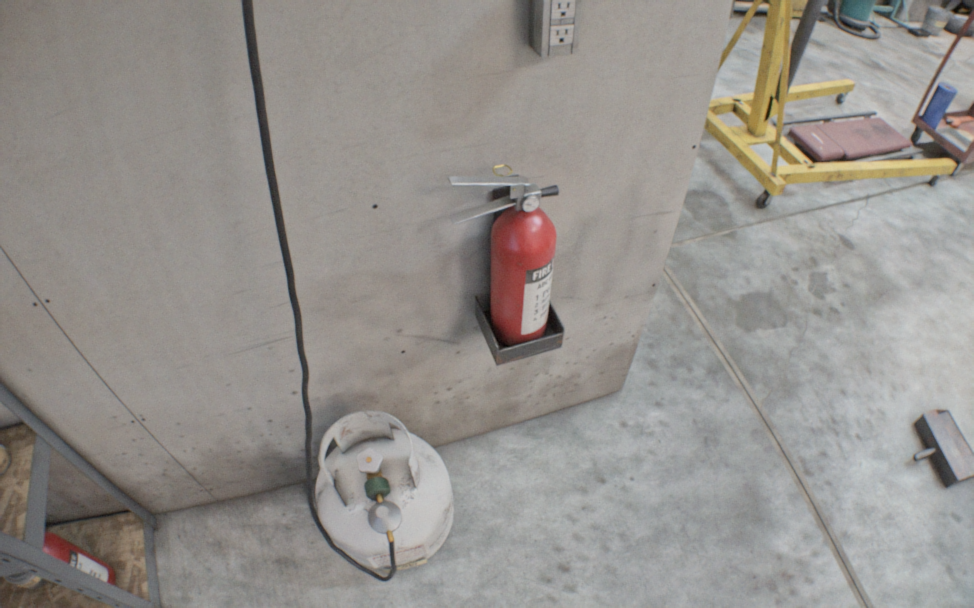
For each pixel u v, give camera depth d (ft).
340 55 2.177
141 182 2.259
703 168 7.760
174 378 3.289
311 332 3.395
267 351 3.392
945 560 3.919
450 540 4.494
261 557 4.354
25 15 1.520
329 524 3.666
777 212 7.143
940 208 7.390
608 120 2.882
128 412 3.375
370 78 2.306
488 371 4.352
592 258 3.719
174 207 2.427
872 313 5.945
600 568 4.293
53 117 1.842
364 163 2.631
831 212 7.184
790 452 4.861
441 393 4.379
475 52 2.364
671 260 6.538
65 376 2.926
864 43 12.216
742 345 5.709
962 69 11.716
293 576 4.259
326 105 2.334
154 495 4.265
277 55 2.078
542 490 4.772
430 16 2.168
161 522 4.497
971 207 7.451
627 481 4.793
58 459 3.490
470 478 4.861
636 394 5.373
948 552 3.963
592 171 3.130
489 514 4.641
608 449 5.006
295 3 1.936
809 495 4.547
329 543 3.969
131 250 2.500
